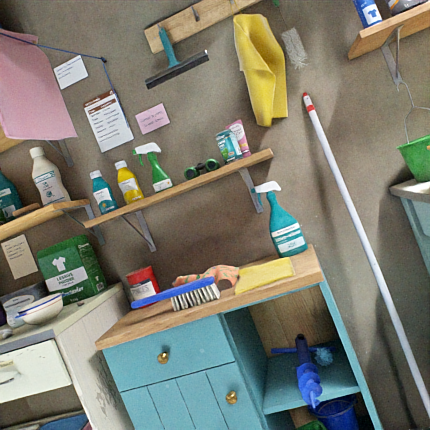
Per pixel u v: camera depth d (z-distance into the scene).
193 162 1.387
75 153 1.484
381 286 1.132
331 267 1.317
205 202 1.391
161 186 1.294
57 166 1.505
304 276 0.973
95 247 1.503
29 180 1.538
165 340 1.093
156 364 1.106
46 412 1.627
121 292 1.467
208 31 1.333
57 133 0.901
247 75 1.262
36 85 0.871
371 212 1.273
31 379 1.080
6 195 1.449
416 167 1.079
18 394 1.096
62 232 1.527
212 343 1.063
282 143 1.313
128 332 1.093
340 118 1.267
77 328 1.156
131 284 1.320
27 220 1.286
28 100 0.819
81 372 1.100
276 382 1.199
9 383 1.099
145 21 1.377
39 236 1.551
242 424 1.066
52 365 1.060
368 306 1.303
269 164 1.329
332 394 1.037
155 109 1.395
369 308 1.302
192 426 1.100
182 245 1.425
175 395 1.102
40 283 1.477
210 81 1.347
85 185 1.487
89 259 1.411
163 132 1.401
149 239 1.447
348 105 1.258
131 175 1.344
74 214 1.509
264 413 1.084
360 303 1.307
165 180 1.295
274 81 1.242
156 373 1.108
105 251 1.495
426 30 1.188
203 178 1.179
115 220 1.474
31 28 1.476
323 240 1.314
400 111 1.226
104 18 1.409
